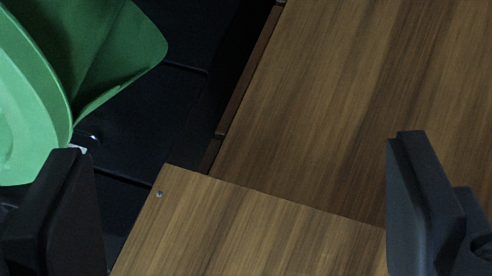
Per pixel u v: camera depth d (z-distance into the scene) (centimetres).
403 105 115.2
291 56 120.9
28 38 85.3
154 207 96.5
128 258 93.7
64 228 14.8
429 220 13.7
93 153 172.1
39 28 89.5
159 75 180.1
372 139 113.1
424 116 114.1
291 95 117.7
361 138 113.3
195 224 95.0
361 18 123.0
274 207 95.2
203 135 188.3
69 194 15.2
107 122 175.5
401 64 118.5
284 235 93.4
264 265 91.9
